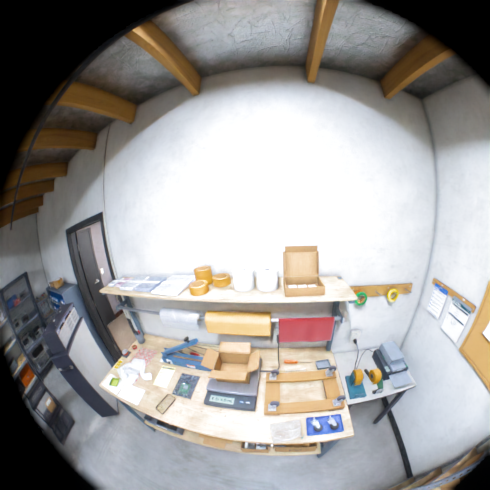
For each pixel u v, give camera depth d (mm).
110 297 2757
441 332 814
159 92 625
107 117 571
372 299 1129
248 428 675
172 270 1117
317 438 598
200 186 921
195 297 855
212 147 836
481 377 321
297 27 223
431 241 953
